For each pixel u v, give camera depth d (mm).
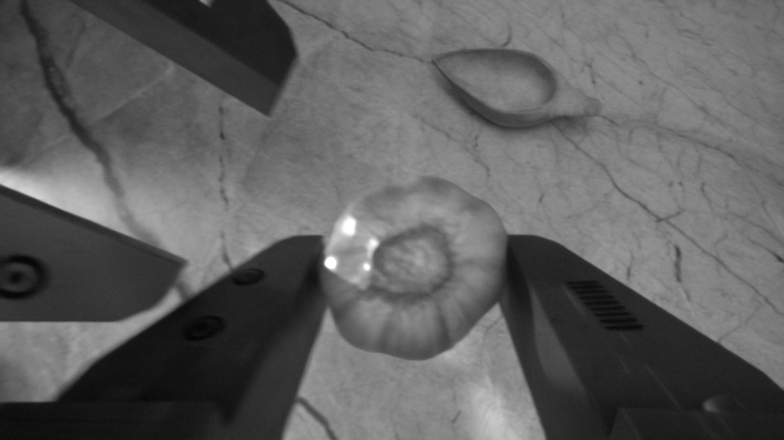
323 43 354
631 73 303
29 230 72
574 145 291
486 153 299
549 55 318
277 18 94
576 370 69
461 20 341
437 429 246
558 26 325
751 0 308
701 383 66
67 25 410
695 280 252
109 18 96
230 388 67
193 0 86
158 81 368
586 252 267
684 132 283
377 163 310
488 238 106
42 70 394
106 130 359
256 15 92
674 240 261
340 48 350
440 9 348
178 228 317
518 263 105
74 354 296
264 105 108
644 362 70
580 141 292
